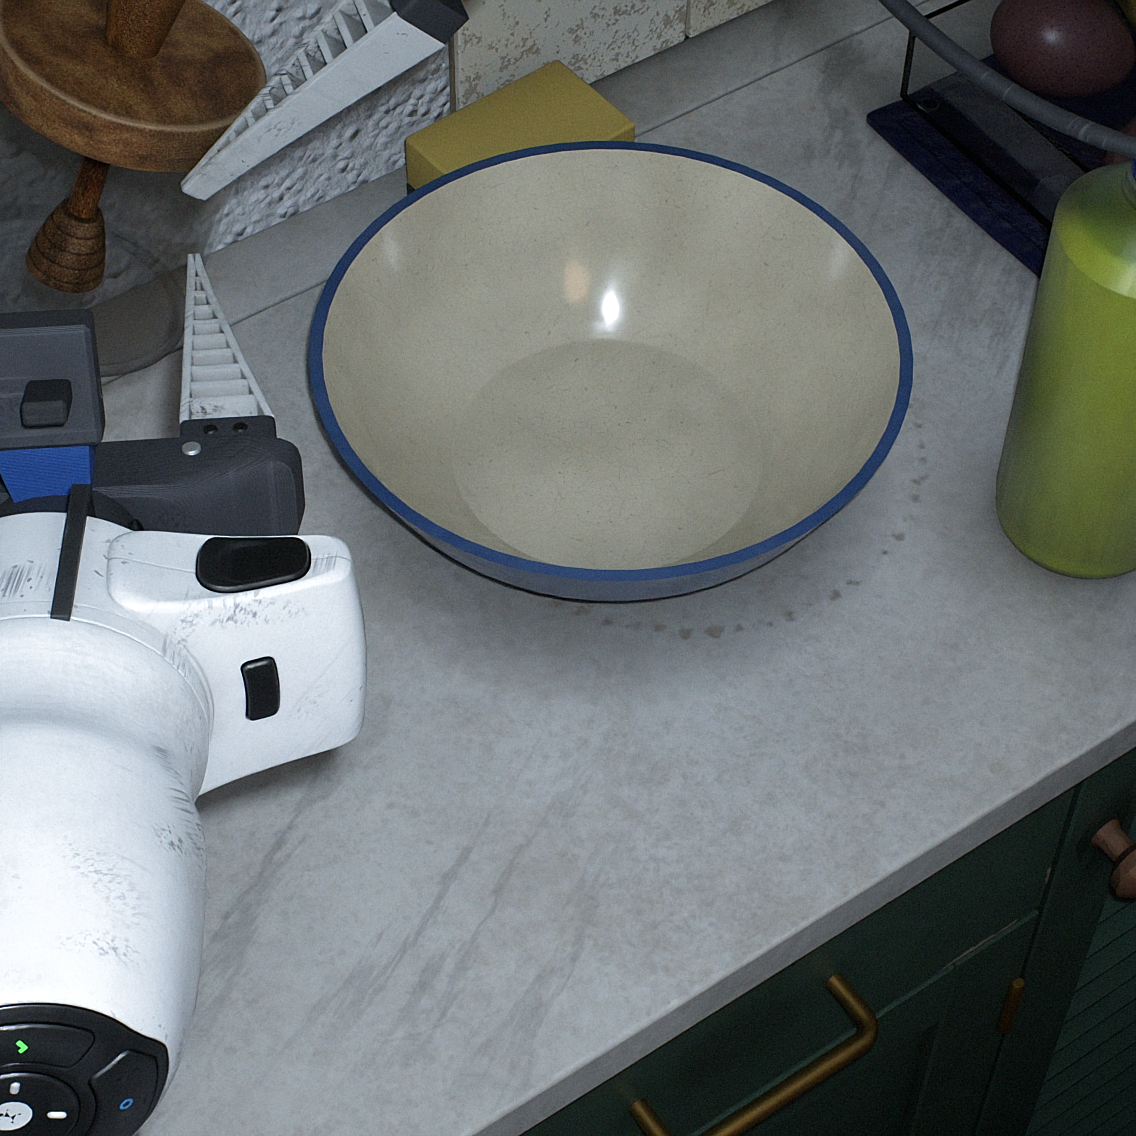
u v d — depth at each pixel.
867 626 1.139
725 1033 1.110
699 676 1.121
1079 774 1.114
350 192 1.312
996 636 1.136
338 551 0.697
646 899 1.049
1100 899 1.296
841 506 1.072
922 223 1.303
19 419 0.702
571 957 1.031
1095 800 1.192
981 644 1.133
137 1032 0.585
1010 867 1.184
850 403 1.158
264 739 0.712
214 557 0.690
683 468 1.181
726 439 1.192
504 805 1.077
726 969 1.029
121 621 0.666
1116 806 1.215
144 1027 0.585
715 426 1.197
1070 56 1.308
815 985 1.136
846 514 1.180
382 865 1.057
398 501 1.071
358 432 1.126
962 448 1.207
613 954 1.032
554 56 1.330
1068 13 1.305
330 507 1.179
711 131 1.345
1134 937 1.392
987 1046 1.350
